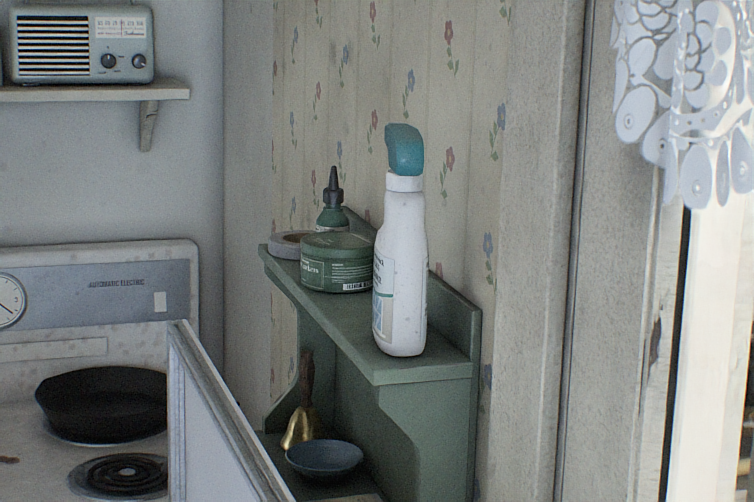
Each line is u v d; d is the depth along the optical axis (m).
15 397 2.515
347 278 1.555
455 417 1.351
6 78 2.446
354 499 1.623
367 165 1.689
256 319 2.379
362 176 1.712
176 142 2.568
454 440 1.357
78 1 2.449
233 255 2.549
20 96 2.303
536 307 1.168
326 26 1.838
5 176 2.489
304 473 1.664
